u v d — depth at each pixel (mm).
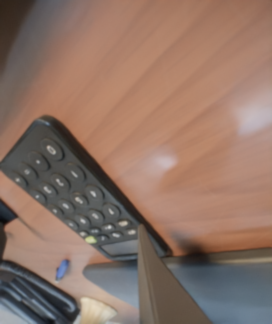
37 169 113
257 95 63
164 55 62
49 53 72
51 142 93
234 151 79
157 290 64
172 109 74
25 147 102
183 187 101
